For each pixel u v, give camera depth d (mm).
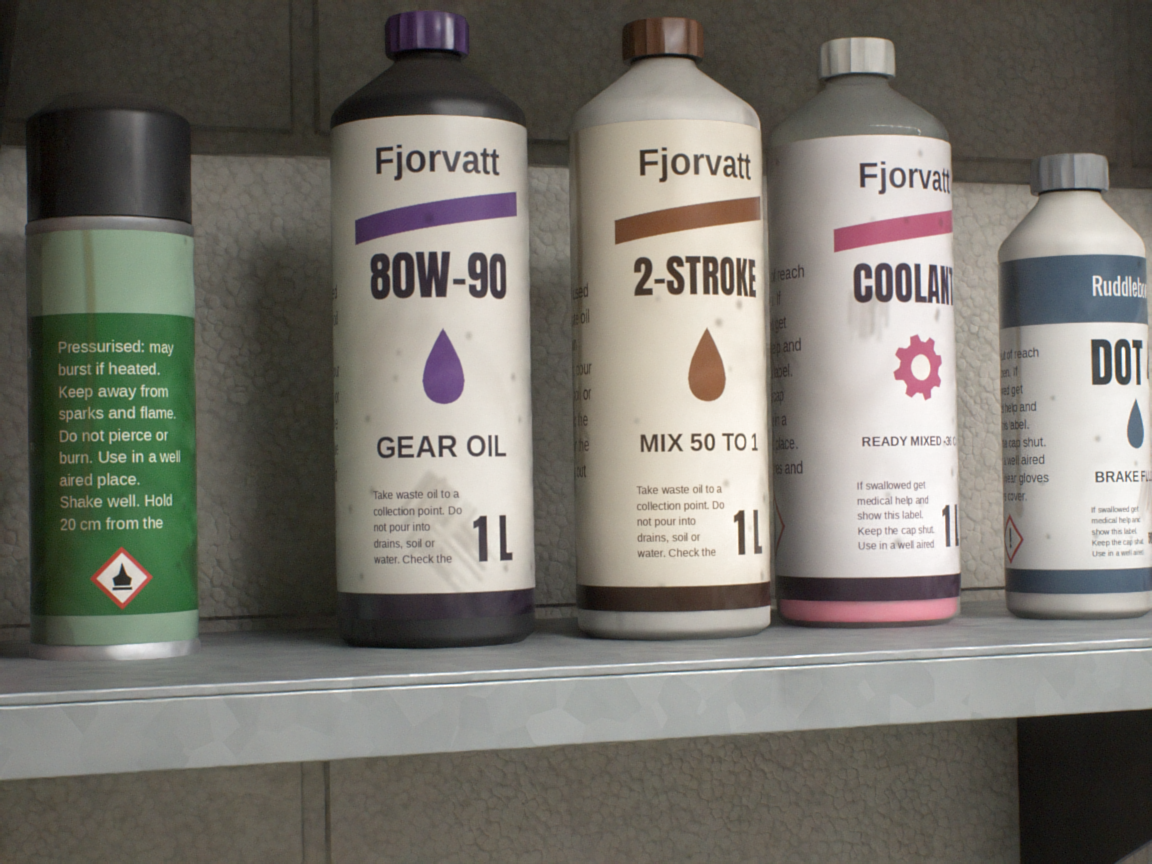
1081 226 940
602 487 869
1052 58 1124
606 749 1027
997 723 1101
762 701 772
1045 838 1079
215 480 967
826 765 1067
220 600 966
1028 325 945
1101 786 1032
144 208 819
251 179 976
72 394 812
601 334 870
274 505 975
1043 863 1081
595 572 872
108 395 811
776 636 872
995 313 1108
